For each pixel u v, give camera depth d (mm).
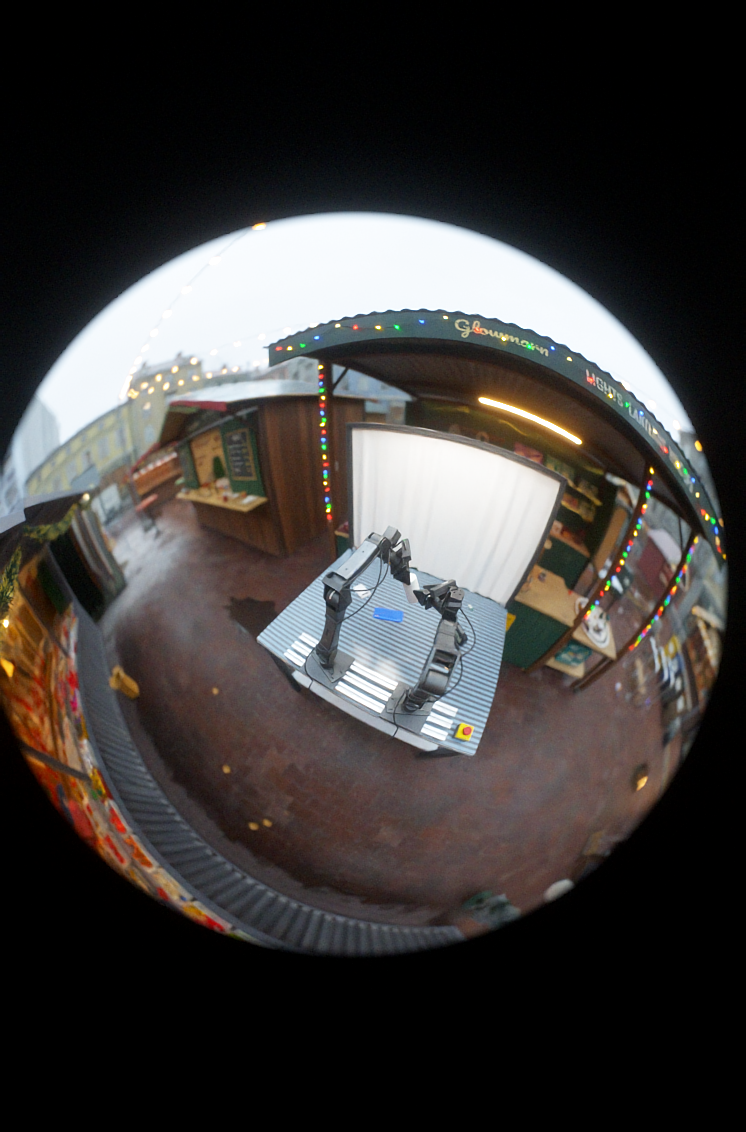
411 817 872
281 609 2369
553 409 784
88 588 1618
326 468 1511
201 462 3471
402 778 1148
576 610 1250
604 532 1458
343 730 1467
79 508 620
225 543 3432
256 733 1390
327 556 3049
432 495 1127
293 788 1075
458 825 721
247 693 1650
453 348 501
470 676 927
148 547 3688
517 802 699
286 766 1212
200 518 4030
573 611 1267
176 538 3798
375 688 884
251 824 735
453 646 568
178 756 1032
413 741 1197
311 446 2515
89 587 1678
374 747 1358
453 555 1280
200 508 3724
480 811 771
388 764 1246
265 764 1199
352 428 1064
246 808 852
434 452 958
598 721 875
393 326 394
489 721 1394
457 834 647
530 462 659
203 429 2056
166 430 2057
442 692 491
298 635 1132
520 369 412
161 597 2479
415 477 1115
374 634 1137
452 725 762
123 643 1786
